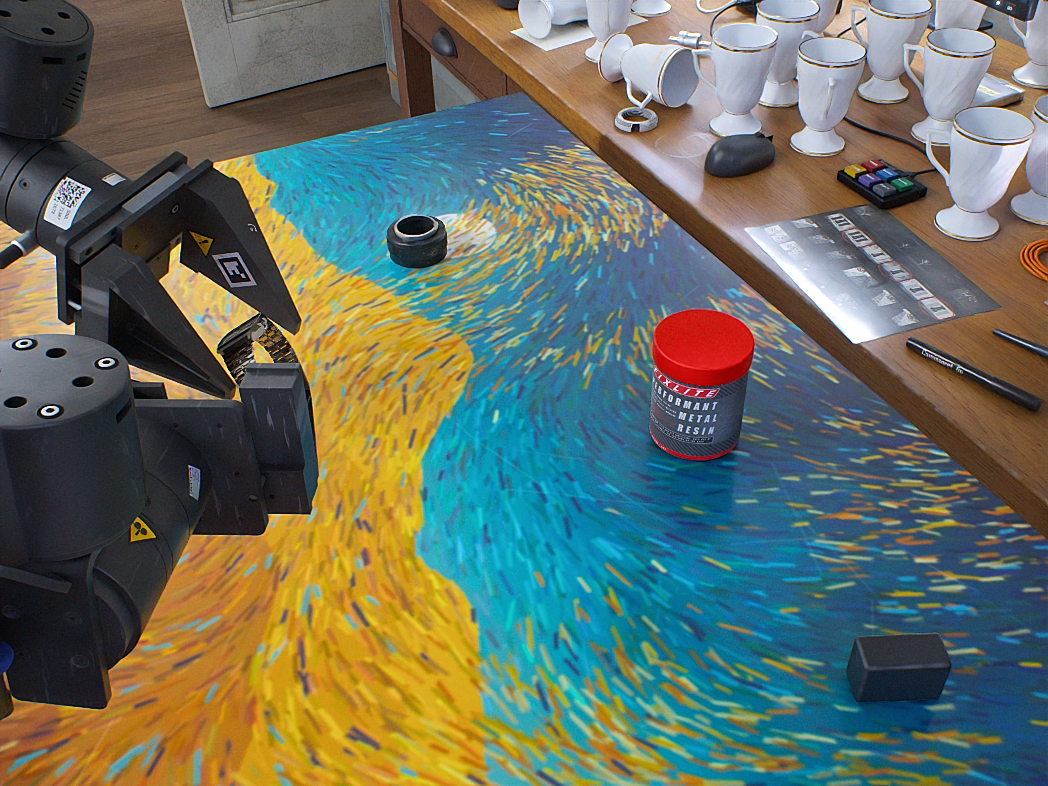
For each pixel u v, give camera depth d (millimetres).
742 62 1347
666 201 1345
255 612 722
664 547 756
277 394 476
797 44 1434
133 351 607
